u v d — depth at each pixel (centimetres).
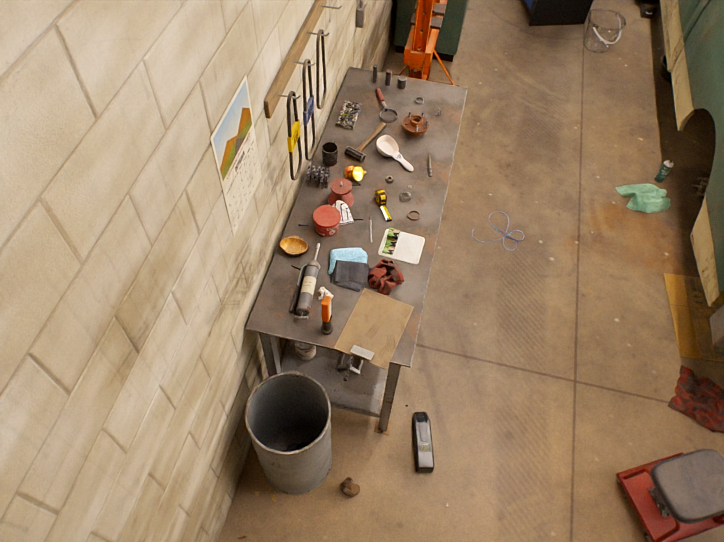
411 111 315.6
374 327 238.4
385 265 252.4
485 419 311.3
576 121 450.4
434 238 266.2
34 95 92.6
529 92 468.6
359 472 293.3
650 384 326.1
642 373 329.8
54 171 101.2
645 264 373.8
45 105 95.5
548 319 348.0
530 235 384.3
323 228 259.1
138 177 130.4
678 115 380.5
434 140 303.2
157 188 139.9
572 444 305.1
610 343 340.1
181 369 180.2
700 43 363.4
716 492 255.5
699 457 264.0
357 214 272.9
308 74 228.4
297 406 281.0
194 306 179.7
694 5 387.3
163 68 130.6
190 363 186.8
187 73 142.5
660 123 452.3
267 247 248.4
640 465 288.5
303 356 299.9
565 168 420.9
